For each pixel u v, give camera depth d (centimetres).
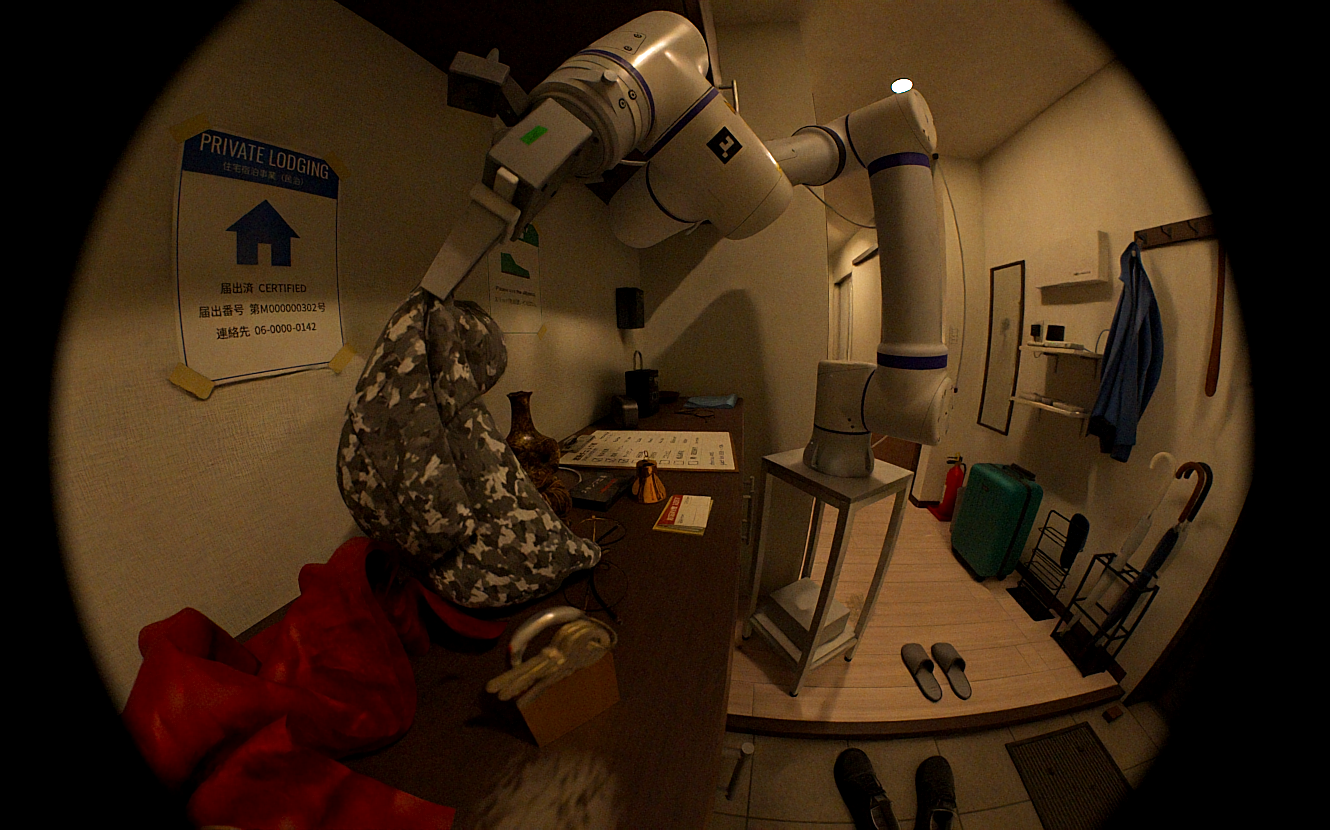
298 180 16.3
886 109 38.8
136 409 8.3
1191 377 32.6
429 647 17.6
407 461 16.8
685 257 106.7
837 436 75.7
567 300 66.5
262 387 17.5
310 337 21.1
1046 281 91.0
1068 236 75.4
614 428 75.1
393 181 25.7
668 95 20.6
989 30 41.2
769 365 109.5
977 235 136.0
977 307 148.7
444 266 18.0
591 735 13.1
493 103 17.5
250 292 15.2
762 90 80.9
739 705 85.7
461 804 8.8
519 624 20.6
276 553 18.3
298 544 20.4
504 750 11.8
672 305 112.7
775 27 70.1
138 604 7.1
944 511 174.1
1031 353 112.4
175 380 10.7
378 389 16.1
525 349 54.3
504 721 13.4
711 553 28.8
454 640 18.5
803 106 79.4
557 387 65.3
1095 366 73.3
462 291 39.1
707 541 30.7
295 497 20.5
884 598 121.4
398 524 17.6
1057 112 55.4
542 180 16.9
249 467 16.6
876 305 266.4
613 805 9.7
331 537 23.6
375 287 26.9
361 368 26.8
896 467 78.8
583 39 25.3
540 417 60.1
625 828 8.7
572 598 23.5
